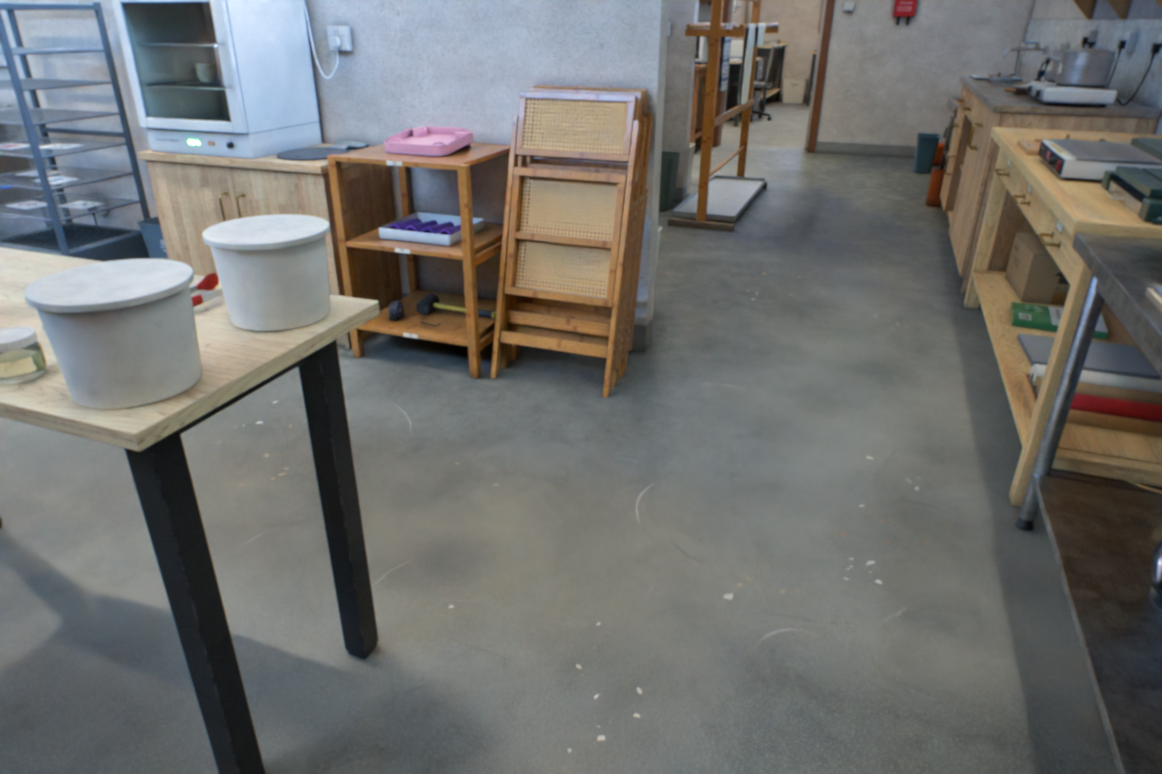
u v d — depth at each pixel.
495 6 2.686
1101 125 3.211
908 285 3.788
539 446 2.352
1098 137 2.970
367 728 1.416
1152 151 1.805
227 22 2.597
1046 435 1.864
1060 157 2.177
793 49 11.898
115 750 1.370
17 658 1.566
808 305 3.518
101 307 0.878
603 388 2.656
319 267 1.195
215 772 1.331
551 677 1.527
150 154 2.947
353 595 1.493
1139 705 1.257
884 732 1.411
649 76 2.595
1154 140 1.918
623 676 1.530
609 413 2.550
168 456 1.011
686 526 1.983
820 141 7.503
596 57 2.633
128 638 1.619
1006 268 3.560
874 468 2.242
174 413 0.940
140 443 0.900
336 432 1.349
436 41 2.815
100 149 3.624
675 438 2.399
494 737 1.399
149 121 2.876
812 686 1.508
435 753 1.368
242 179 2.861
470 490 2.132
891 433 2.432
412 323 2.908
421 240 2.731
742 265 4.086
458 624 1.660
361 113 3.047
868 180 6.262
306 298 1.186
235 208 2.929
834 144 7.469
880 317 3.379
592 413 2.550
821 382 2.772
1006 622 1.669
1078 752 1.372
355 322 1.259
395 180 3.114
